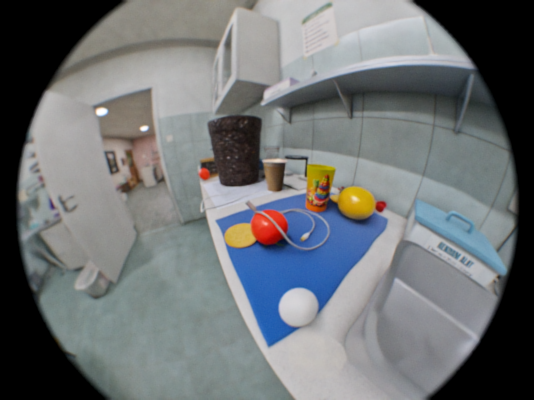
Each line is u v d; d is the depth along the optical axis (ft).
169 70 2.526
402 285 0.384
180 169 4.777
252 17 0.851
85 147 1.473
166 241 4.522
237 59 1.333
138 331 1.329
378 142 1.024
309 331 0.336
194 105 3.883
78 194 1.359
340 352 0.237
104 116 3.989
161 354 1.108
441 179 0.525
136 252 3.670
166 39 1.513
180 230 5.274
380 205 1.052
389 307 0.321
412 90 0.447
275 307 0.433
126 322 1.359
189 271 3.381
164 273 3.135
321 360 0.228
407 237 0.590
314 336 0.315
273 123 2.569
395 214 1.024
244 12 0.728
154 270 3.145
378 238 0.750
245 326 2.121
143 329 1.434
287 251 0.729
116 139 9.770
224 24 1.710
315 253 0.693
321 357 0.238
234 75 1.528
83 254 1.840
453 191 0.430
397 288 0.384
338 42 0.711
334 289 0.477
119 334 0.986
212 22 1.488
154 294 2.404
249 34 1.092
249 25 0.961
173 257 3.805
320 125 1.626
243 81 1.638
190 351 1.396
